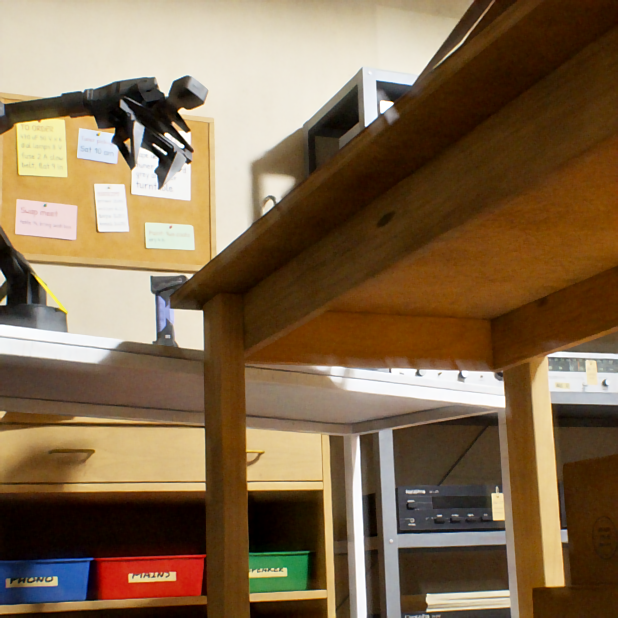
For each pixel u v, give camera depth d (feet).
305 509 10.272
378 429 8.720
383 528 10.244
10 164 11.113
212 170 11.911
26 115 6.668
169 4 12.161
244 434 5.909
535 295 6.410
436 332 6.772
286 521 10.661
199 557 9.611
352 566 8.729
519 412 6.735
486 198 3.907
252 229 5.181
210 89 12.151
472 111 3.878
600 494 4.200
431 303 6.478
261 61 12.457
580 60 3.459
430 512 10.574
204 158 11.924
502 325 6.823
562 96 3.534
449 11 13.573
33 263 11.049
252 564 9.748
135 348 5.984
